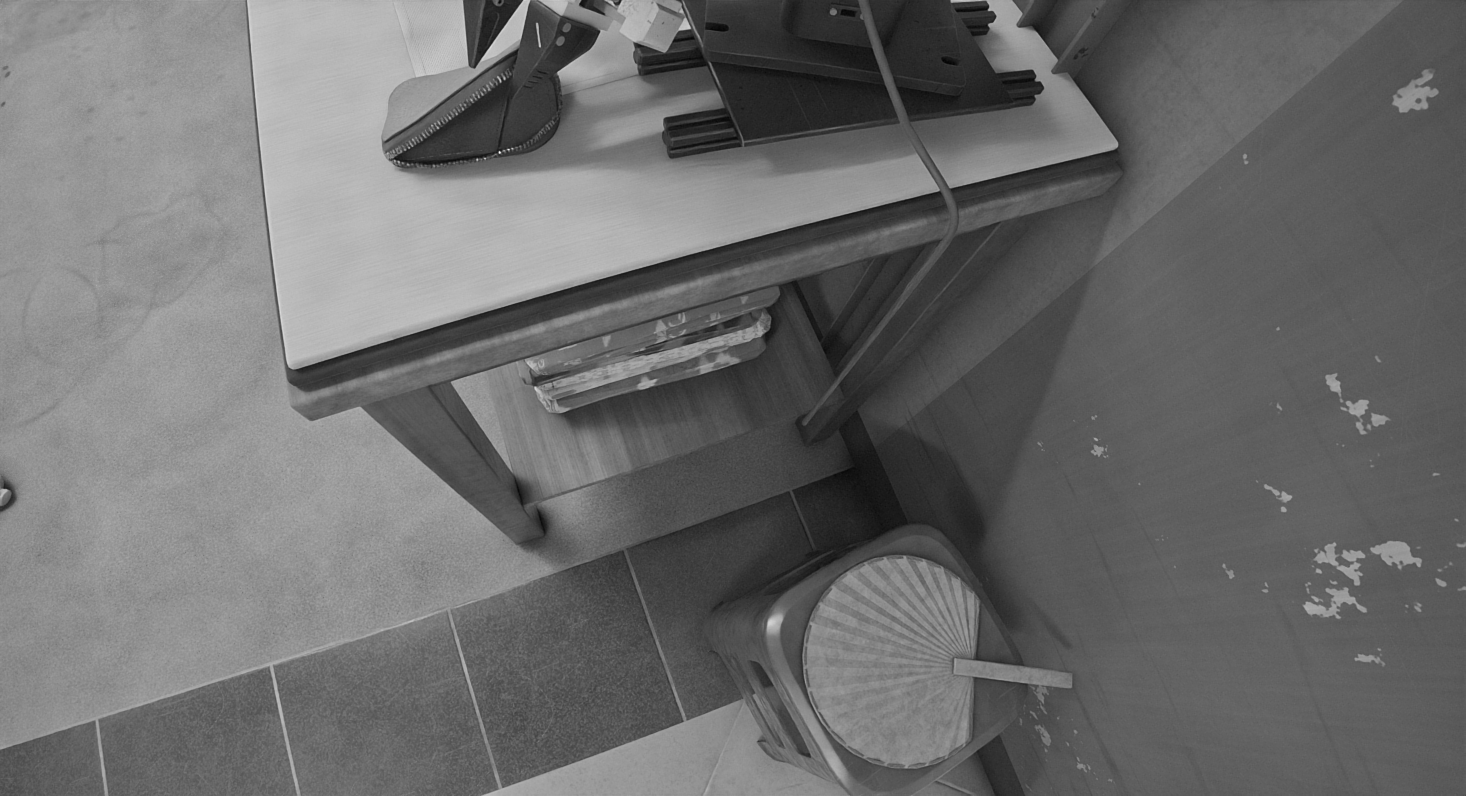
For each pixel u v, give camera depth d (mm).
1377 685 402
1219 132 412
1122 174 494
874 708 669
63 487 1062
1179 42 417
